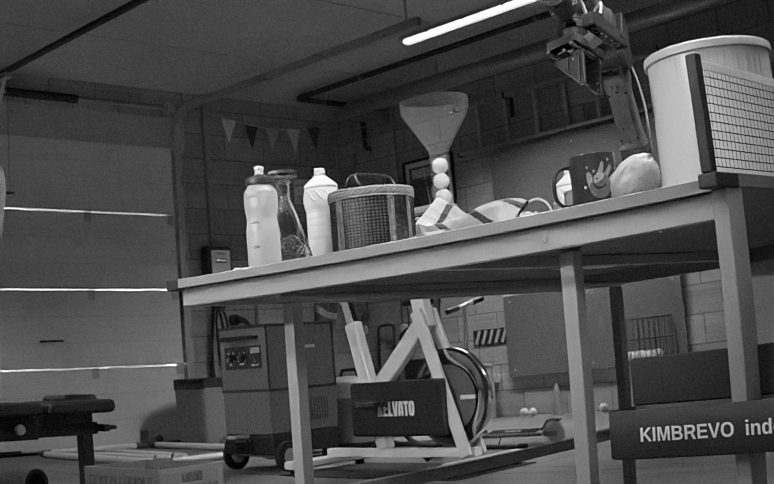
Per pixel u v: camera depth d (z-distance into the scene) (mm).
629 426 1475
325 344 5932
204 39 7678
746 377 1375
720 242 1428
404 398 5057
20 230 7853
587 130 7918
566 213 1708
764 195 1647
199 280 2420
